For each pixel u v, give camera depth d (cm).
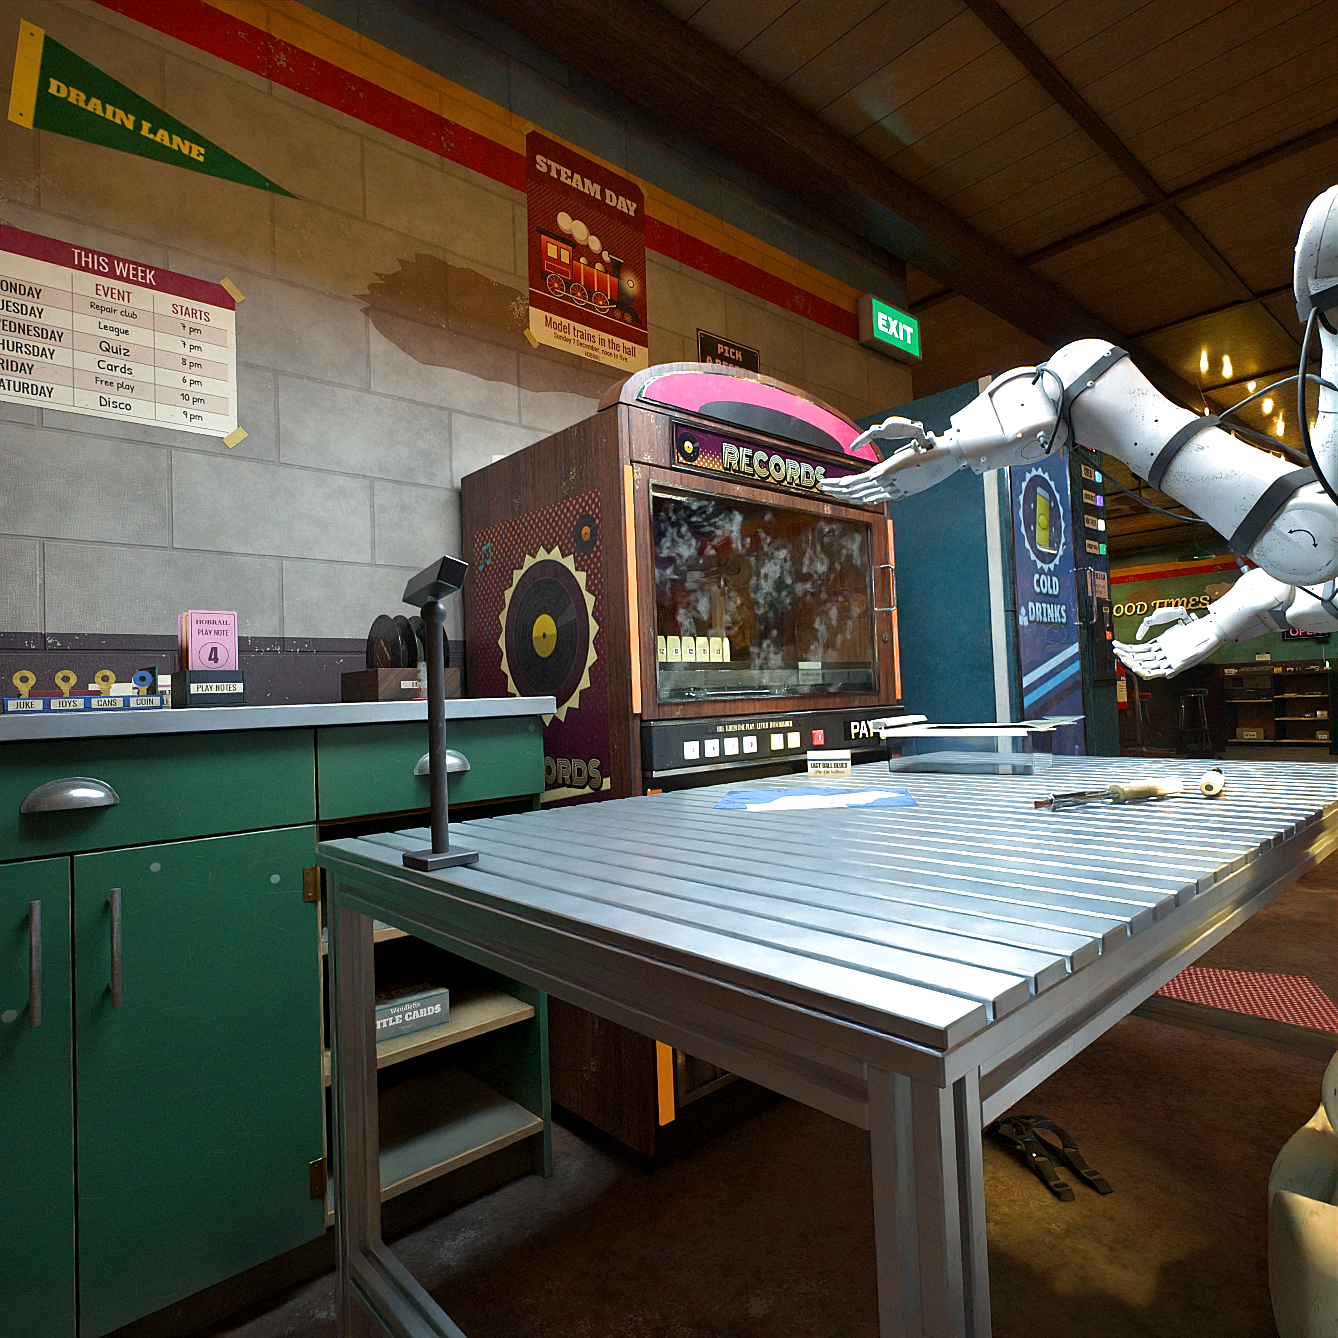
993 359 468.8
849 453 201.9
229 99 173.0
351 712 128.9
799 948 53.8
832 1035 44.9
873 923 58.9
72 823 106.6
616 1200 145.4
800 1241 132.6
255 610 171.0
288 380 178.0
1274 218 335.0
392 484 192.5
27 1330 100.9
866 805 118.8
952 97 259.0
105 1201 106.8
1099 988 55.5
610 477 156.3
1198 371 499.6
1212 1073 183.3
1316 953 258.9
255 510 172.1
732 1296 121.1
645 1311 118.8
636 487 155.6
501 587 186.4
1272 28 236.4
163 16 165.5
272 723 121.0
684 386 165.0
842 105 260.6
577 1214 141.9
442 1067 177.2
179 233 165.3
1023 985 46.1
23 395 147.0
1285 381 79.5
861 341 323.5
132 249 159.7
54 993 104.4
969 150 285.0
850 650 220.6
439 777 87.4
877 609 207.1
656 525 240.7
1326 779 128.0
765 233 289.4
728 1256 129.8
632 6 213.3
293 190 180.9
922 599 257.3
